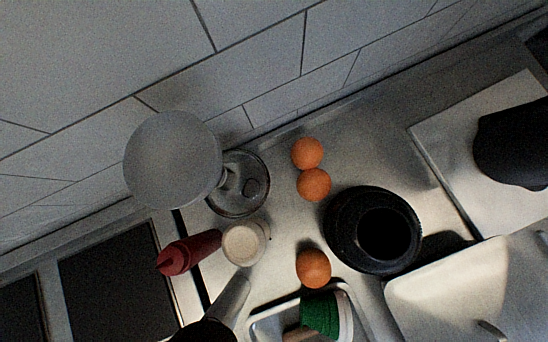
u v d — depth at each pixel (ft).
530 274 1.073
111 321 1.545
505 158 1.180
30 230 1.325
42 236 1.529
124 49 0.497
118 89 0.596
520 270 1.075
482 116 1.355
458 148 1.359
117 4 0.409
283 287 1.424
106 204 1.446
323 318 1.136
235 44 0.616
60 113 0.592
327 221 1.205
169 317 1.494
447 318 1.086
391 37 0.927
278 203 1.508
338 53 0.876
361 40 0.856
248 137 1.354
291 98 1.086
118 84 0.581
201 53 0.596
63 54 0.453
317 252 1.259
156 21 0.467
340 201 1.174
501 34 1.303
